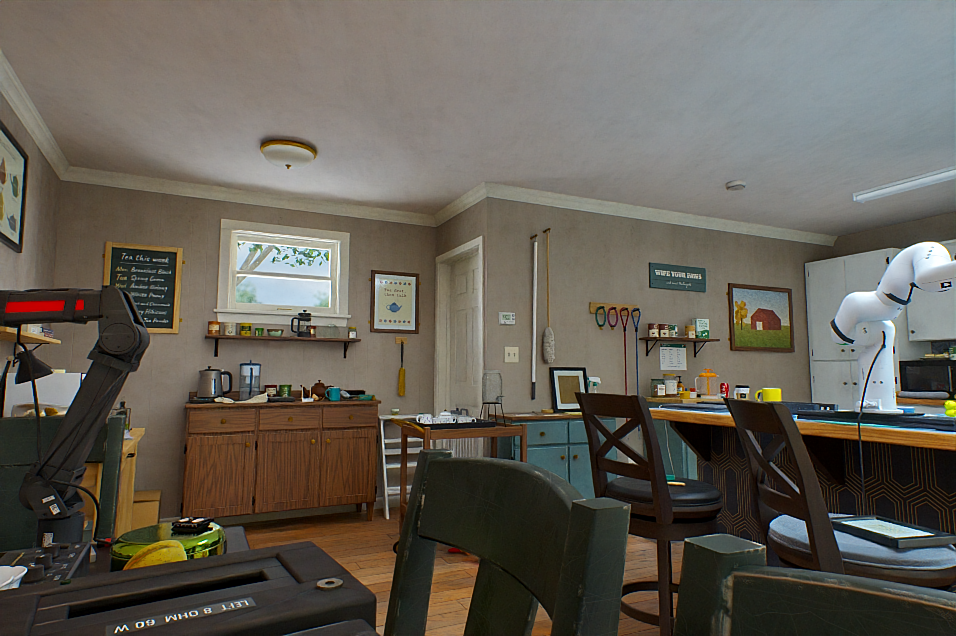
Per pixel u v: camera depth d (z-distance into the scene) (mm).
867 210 5008
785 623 309
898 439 1800
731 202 4758
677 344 4971
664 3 2234
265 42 2504
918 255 1800
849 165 3946
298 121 3267
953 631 262
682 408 2654
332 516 4502
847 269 5340
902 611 276
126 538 835
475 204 4482
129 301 1088
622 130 3363
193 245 4351
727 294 5275
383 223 4994
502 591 597
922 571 1464
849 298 1937
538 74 2743
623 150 3659
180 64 2694
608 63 2649
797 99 3008
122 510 3369
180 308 4279
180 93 2968
